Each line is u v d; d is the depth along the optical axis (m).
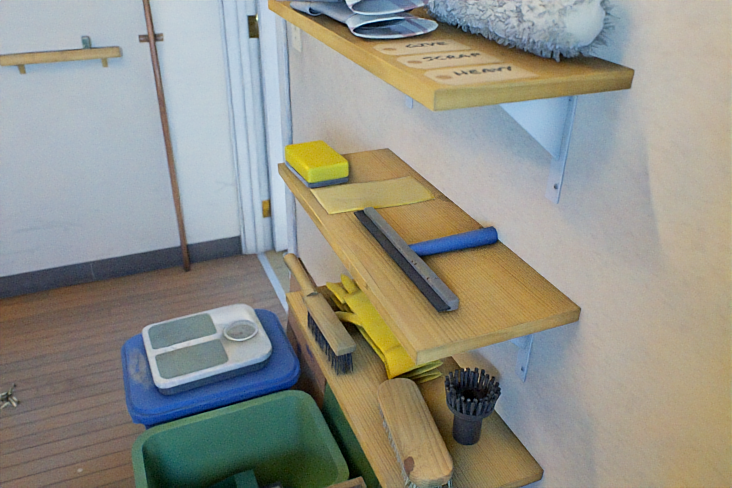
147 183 2.587
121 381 2.149
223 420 1.582
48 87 2.275
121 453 1.874
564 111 0.662
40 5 2.145
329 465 1.488
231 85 2.510
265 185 2.776
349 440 1.541
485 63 0.580
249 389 1.650
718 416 0.554
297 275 1.127
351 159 1.084
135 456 1.452
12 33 2.152
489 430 0.901
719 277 0.527
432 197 0.949
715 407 0.555
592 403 0.718
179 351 1.680
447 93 0.506
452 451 0.866
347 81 1.272
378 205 0.922
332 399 1.641
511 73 0.547
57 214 2.504
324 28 0.720
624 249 0.626
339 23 0.744
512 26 0.586
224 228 2.820
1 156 2.323
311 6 0.765
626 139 0.597
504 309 0.701
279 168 1.057
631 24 0.566
